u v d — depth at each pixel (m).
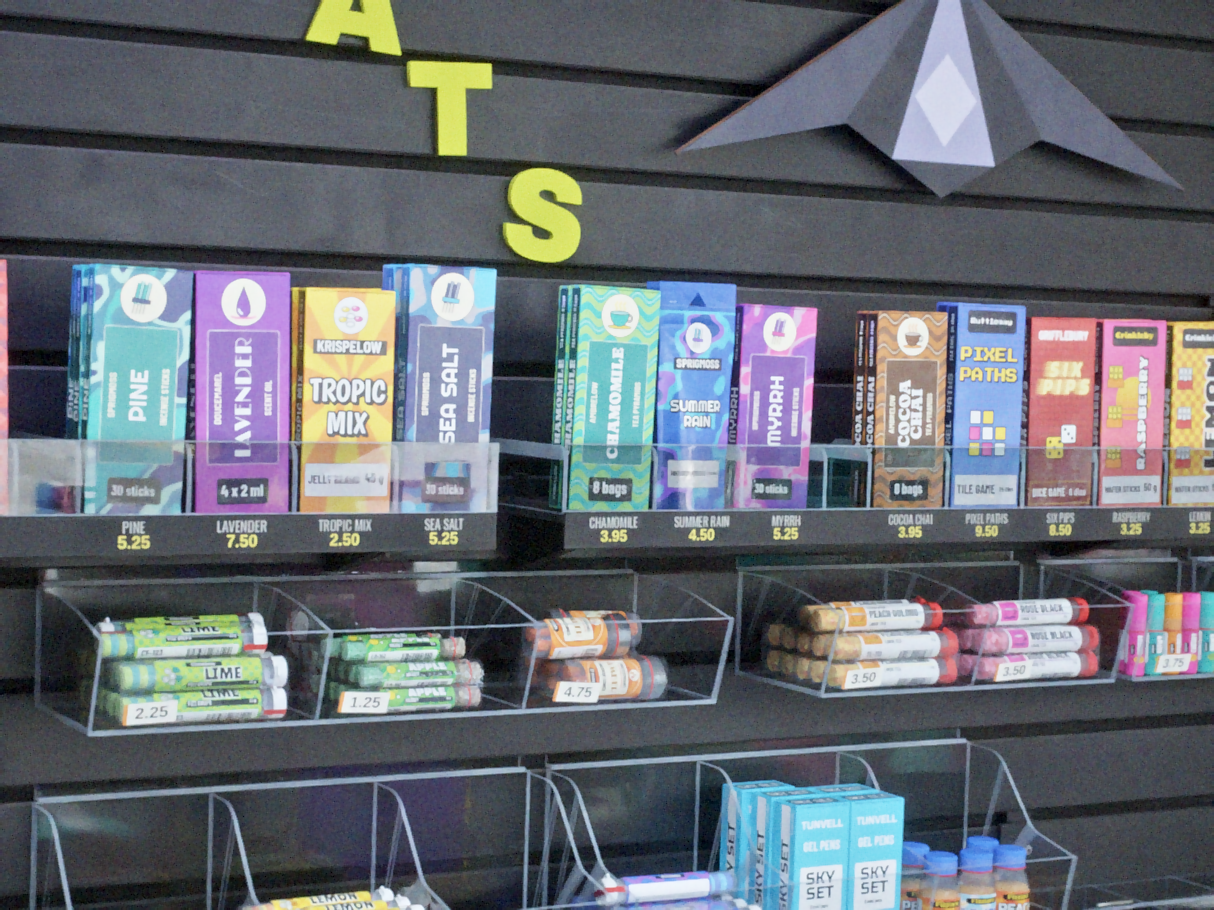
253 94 1.755
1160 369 1.967
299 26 1.769
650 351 1.736
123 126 1.710
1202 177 2.193
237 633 1.654
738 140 1.925
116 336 1.547
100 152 1.703
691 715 1.965
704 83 1.955
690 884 1.872
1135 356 1.953
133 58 1.711
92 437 1.543
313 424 1.615
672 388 1.754
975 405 1.879
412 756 1.847
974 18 2.035
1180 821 2.217
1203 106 2.189
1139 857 2.196
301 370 1.615
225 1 1.741
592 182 1.895
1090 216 2.135
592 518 1.716
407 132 1.815
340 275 1.796
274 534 1.602
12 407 1.684
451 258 1.840
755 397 1.800
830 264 2.004
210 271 1.747
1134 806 2.218
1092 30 2.143
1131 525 1.956
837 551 2.024
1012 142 2.060
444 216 1.833
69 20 1.689
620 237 1.908
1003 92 2.053
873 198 2.041
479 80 1.833
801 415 1.821
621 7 1.896
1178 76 2.173
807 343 1.820
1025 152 2.095
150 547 1.561
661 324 1.750
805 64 1.956
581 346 1.709
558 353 1.733
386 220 1.811
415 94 1.816
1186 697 2.220
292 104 1.770
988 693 2.109
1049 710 2.143
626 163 1.906
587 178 1.909
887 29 1.992
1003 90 2.053
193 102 1.734
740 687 1.986
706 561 1.982
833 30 1.993
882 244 2.028
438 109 1.818
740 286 1.982
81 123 1.695
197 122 1.736
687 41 1.927
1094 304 2.143
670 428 1.756
